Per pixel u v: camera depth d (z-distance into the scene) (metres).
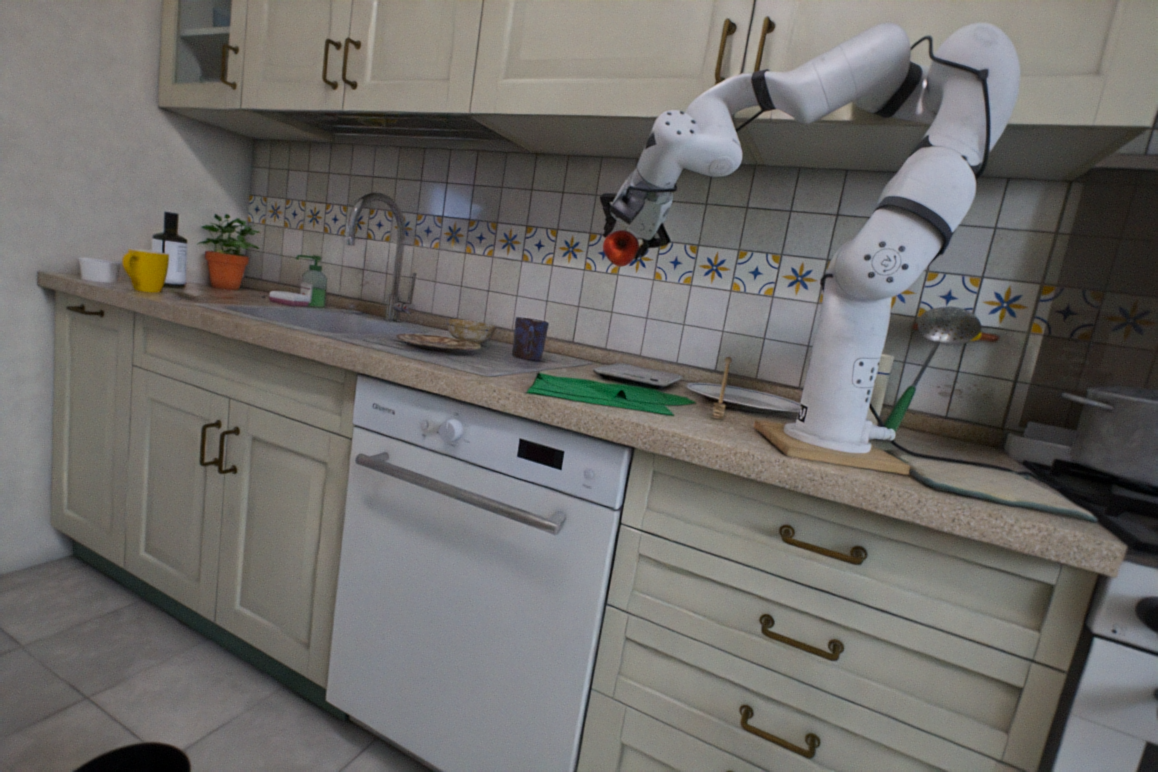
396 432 1.126
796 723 0.861
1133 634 0.667
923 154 0.800
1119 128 0.848
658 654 0.948
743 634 0.878
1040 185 1.138
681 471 0.902
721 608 0.898
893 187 0.748
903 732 0.792
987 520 0.700
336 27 1.466
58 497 1.743
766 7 1.031
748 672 0.879
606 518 0.949
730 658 0.889
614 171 1.515
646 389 1.167
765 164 1.350
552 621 1.008
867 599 0.800
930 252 0.739
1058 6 0.860
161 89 1.788
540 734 1.036
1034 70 0.882
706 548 0.893
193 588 1.479
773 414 1.162
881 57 0.826
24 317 1.623
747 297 1.393
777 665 0.859
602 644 0.983
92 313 1.547
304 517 1.282
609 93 1.168
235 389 1.352
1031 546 0.683
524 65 1.249
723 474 0.874
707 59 1.082
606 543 0.953
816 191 1.311
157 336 1.482
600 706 0.993
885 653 0.802
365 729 1.349
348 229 1.522
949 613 0.759
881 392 1.156
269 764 1.220
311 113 1.705
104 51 1.661
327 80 1.454
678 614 0.920
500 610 1.055
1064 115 0.865
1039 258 1.147
